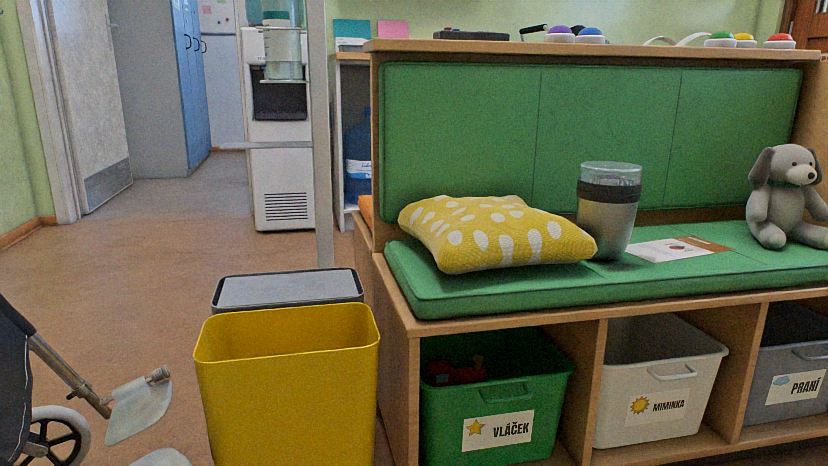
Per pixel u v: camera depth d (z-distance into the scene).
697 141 1.152
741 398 0.985
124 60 3.684
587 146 1.094
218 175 4.097
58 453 1.083
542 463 0.960
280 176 2.527
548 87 1.039
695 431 1.037
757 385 1.031
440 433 0.890
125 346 1.511
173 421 1.187
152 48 3.703
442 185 1.046
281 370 0.777
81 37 2.938
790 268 0.919
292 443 0.824
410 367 0.802
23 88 2.518
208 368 0.751
